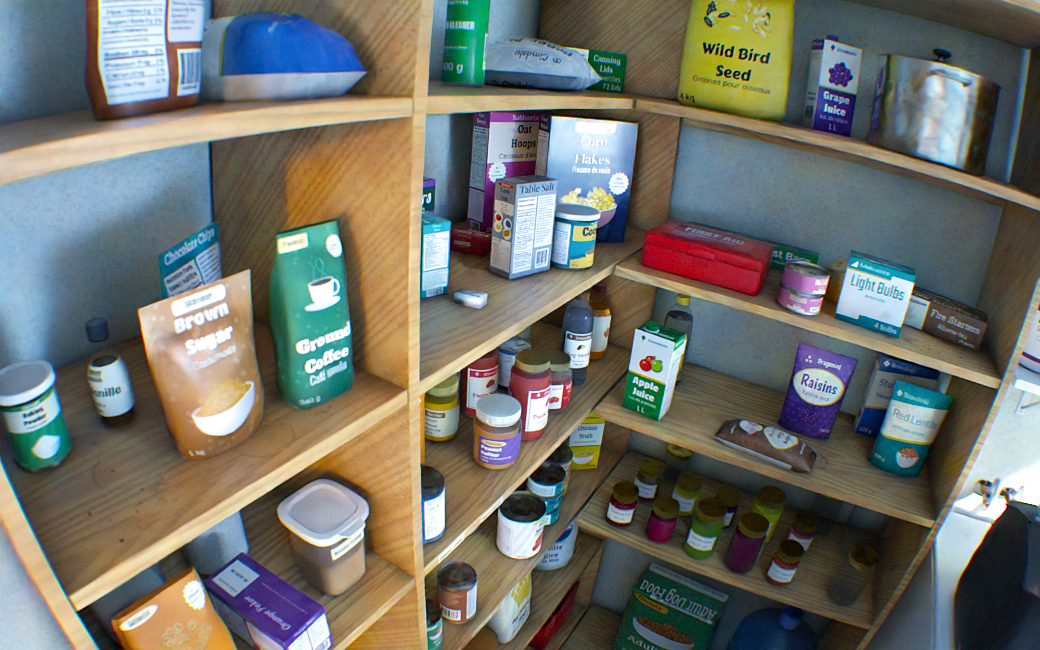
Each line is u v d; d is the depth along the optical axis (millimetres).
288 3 589
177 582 506
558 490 1336
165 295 540
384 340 666
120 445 502
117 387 515
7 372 433
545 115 1147
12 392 406
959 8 766
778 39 950
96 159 295
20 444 419
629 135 1196
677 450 1526
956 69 741
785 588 1189
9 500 277
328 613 715
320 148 628
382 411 639
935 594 952
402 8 516
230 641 562
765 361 1402
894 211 1130
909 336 951
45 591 305
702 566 1261
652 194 1389
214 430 508
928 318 967
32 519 382
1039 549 672
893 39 1007
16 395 402
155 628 474
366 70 519
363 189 612
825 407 1173
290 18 473
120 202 649
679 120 1295
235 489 479
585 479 1545
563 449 1477
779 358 1381
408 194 582
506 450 1033
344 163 615
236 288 525
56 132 317
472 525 921
